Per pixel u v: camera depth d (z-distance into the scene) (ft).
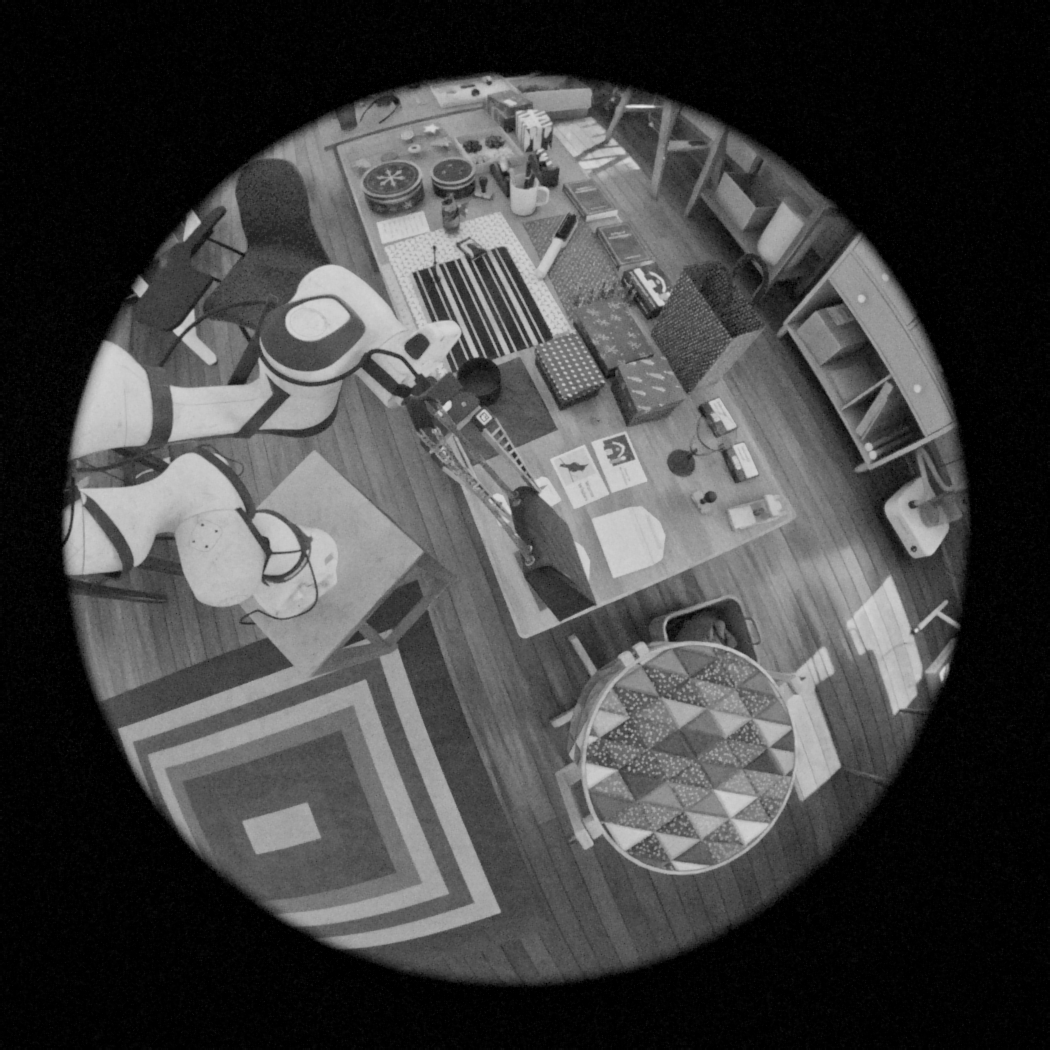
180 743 4.698
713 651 2.642
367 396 5.885
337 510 3.050
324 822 4.588
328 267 1.423
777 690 2.591
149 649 4.968
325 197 6.841
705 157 7.153
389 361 1.455
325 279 1.401
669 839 2.368
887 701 5.098
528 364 3.333
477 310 3.429
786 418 6.034
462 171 3.586
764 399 6.093
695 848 2.354
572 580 1.481
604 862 4.602
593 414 3.249
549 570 1.398
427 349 1.411
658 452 3.193
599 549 3.006
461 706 4.987
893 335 4.358
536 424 3.214
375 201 3.513
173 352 6.011
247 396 1.481
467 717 4.960
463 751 4.852
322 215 6.721
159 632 5.029
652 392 2.983
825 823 4.703
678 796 2.432
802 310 5.737
